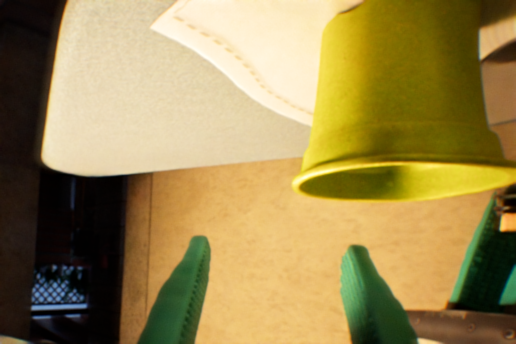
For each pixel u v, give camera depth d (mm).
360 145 158
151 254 719
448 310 196
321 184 224
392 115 154
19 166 1625
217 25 205
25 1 1469
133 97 303
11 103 1607
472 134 146
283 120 335
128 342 748
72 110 335
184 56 241
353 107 166
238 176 576
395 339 97
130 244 769
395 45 158
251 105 308
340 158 165
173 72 262
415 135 147
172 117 340
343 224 449
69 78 277
